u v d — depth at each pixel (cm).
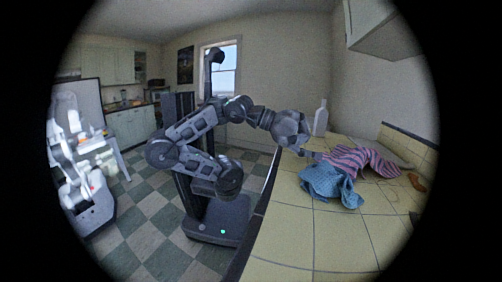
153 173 142.8
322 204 18.0
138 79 203.1
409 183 15.2
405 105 27.4
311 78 158.1
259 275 8.4
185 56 231.4
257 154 217.0
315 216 15.8
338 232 12.0
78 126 46.3
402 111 29.5
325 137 52.2
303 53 150.3
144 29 150.2
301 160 33.5
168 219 84.9
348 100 93.1
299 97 174.6
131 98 214.2
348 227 12.2
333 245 10.3
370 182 20.5
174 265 48.8
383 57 33.1
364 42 30.0
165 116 46.7
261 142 223.6
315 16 120.7
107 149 140.2
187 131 31.4
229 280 7.6
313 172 21.8
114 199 75.1
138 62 189.5
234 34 179.0
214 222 70.4
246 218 75.4
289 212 17.4
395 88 33.2
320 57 142.0
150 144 24.2
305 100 172.2
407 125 26.3
